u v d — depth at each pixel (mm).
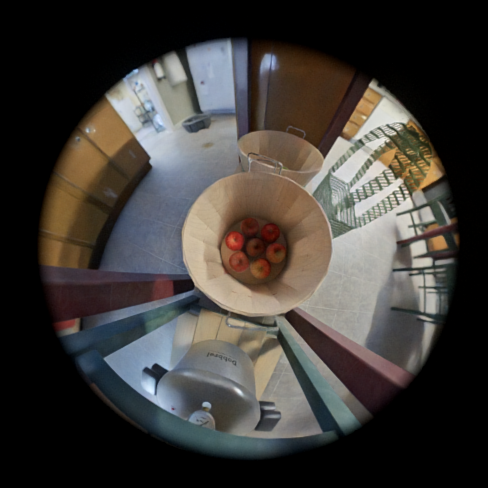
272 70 138
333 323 446
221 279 285
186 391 123
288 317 326
